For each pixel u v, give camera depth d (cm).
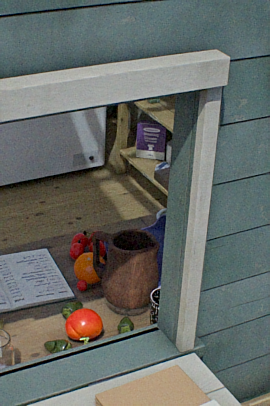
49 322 181.2
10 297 187.2
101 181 428.4
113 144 468.5
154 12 124.3
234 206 152.5
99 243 185.8
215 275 158.9
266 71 140.8
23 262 199.6
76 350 158.1
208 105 132.6
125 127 423.4
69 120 412.2
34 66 118.6
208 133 135.4
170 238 153.0
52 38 118.0
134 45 125.2
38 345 174.0
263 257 163.4
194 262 148.4
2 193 412.3
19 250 206.3
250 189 152.6
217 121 135.1
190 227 145.3
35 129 405.0
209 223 151.3
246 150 147.2
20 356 170.5
